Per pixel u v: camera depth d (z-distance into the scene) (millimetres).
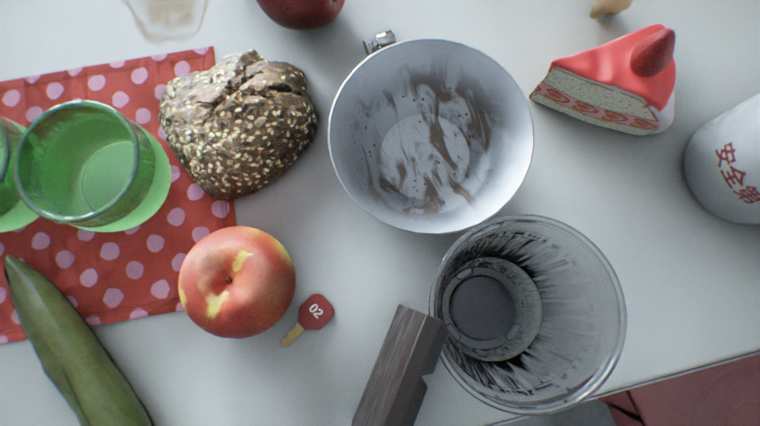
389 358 251
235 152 336
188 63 388
